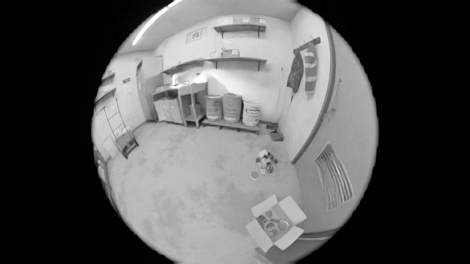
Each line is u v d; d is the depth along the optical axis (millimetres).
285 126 1407
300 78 811
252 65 1223
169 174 740
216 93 1691
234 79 1454
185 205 500
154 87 1338
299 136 911
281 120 1634
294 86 886
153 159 840
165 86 1347
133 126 1247
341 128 278
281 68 1107
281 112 1643
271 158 1016
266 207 426
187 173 815
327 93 383
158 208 343
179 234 203
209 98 1336
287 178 800
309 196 441
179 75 1499
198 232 294
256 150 1207
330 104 399
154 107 1548
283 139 1359
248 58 994
